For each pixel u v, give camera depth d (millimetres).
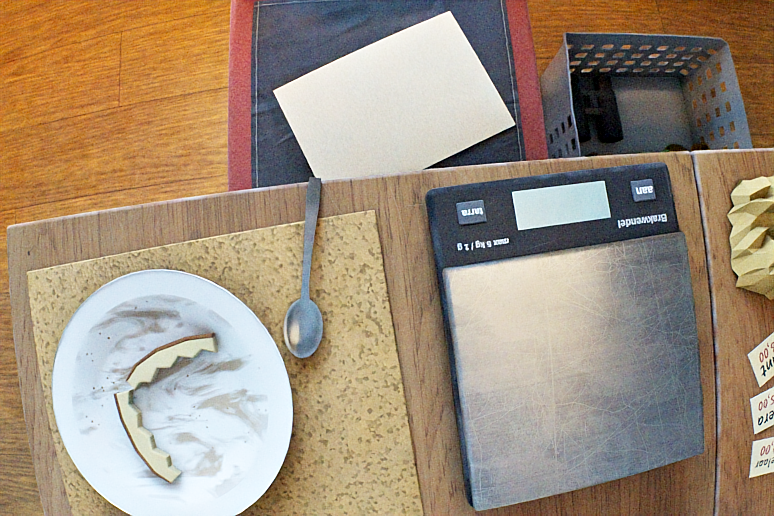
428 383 440
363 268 442
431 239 447
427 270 446
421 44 749
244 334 420
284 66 751
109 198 1194
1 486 1143
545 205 428
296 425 433
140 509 408
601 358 411
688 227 452
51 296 435
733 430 442
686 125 1227
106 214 443
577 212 428
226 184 1200
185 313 426
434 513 434
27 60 1210
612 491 437
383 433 434
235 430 427
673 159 456
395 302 444
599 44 1045
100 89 1209
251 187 741
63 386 413
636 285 415
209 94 1212
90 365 422
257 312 438
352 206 447
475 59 751
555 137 1143
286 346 437
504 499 403
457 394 420
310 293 440
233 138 745
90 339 419
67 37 1216
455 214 426
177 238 443
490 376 409
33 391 432
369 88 744
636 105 1226
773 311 449
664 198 431
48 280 436
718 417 444
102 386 427
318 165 738
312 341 433
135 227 443
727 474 439
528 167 452
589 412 408
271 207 446
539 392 409
